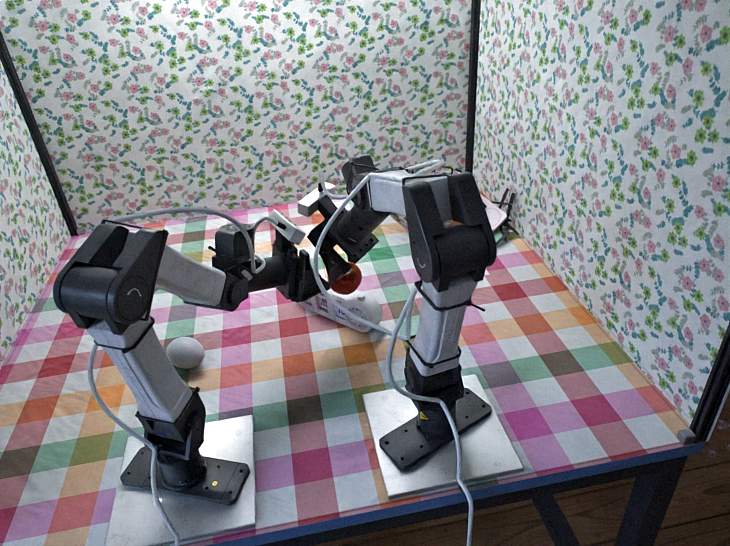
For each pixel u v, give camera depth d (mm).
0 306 1199
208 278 839
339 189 1745
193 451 830
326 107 1602
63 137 1515
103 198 1624
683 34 807
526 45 1287
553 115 1214
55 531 836
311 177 1707
